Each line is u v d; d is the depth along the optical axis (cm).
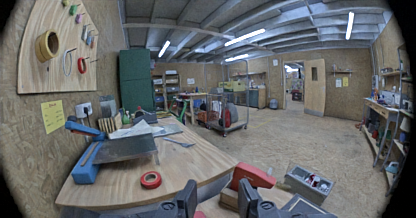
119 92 171.7
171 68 582.6
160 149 48.4
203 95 359.3
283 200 22.6
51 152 14.9
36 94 11.1
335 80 227.3
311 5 105.7
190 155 43.6
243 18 201.6
